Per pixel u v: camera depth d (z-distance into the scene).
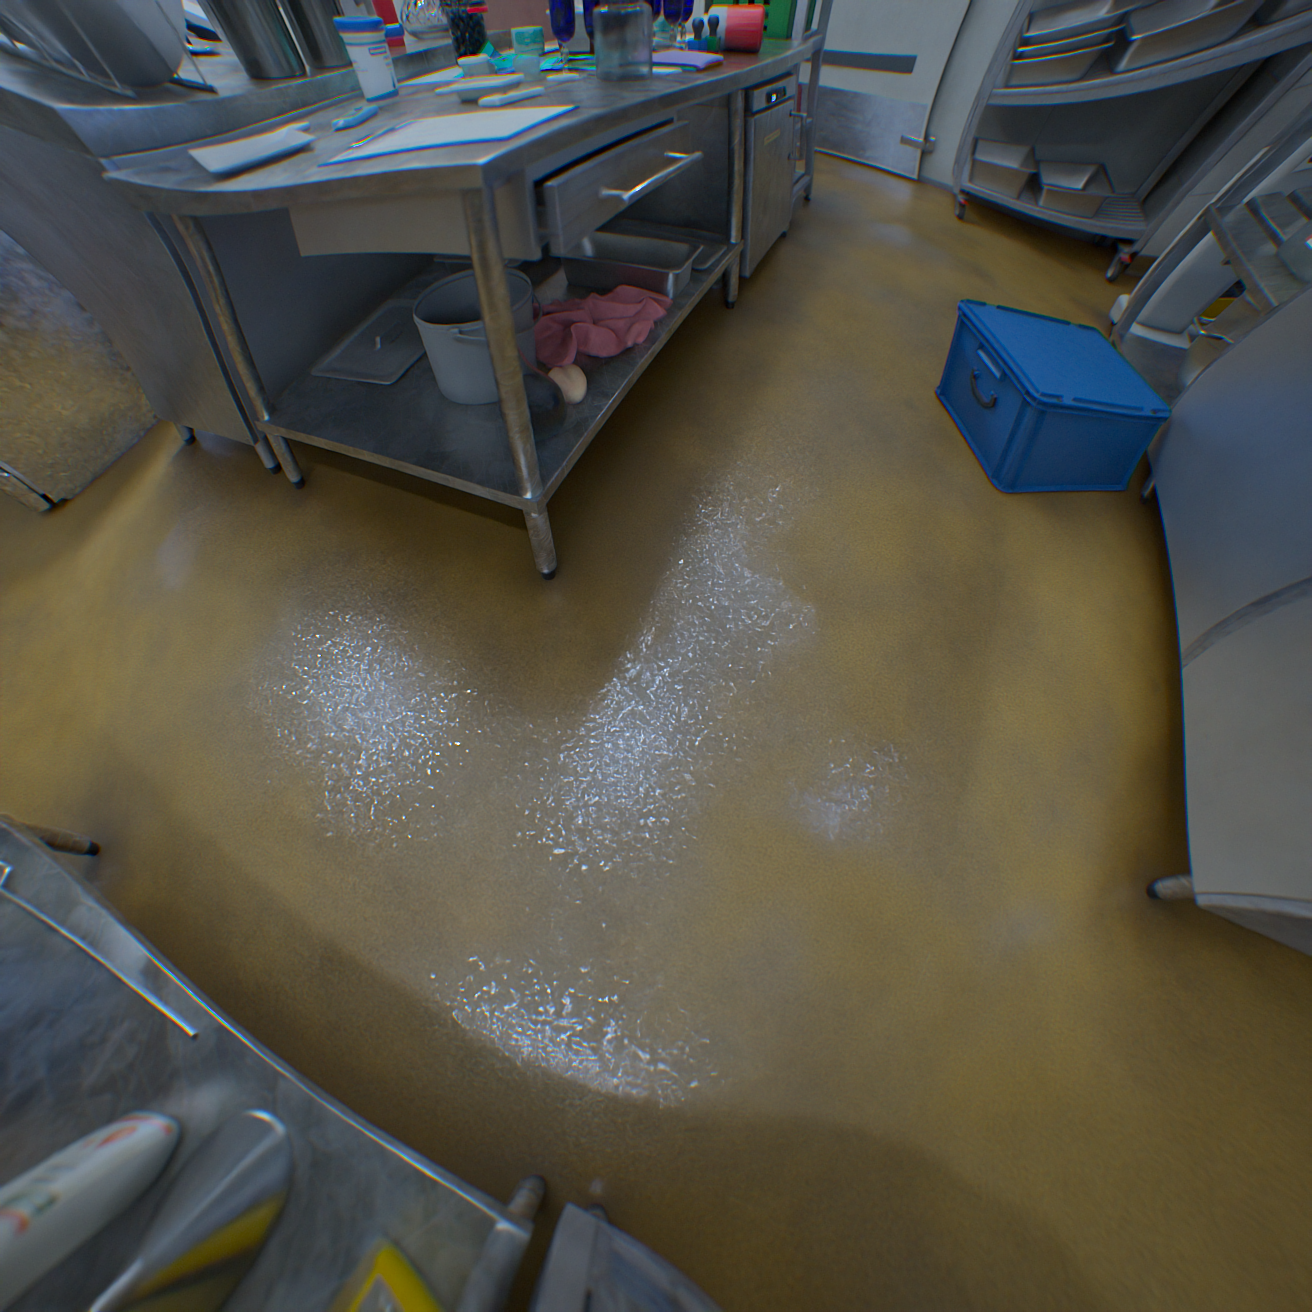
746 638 1.224
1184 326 1.700
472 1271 0.519
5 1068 0.634
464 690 1.182
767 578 1.293
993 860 0.971
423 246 0.813
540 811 1.062
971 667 1.174
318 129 0.865
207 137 0.854
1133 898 0.878
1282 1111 0.739
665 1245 0.662
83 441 1.495
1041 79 1.926
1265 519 0.839
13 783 1.056
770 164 1.559
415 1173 0.564
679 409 1.562
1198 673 0.893
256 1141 0.558
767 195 1.650
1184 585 1.018
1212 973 0.810
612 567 1.316
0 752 1.097
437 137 0.657
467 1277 0.517
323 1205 0.549
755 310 1.811
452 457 1.159
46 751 1.097
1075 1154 0.700
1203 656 0.891
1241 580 0.844
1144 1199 0.687
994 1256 0.656
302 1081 0.626
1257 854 0.682
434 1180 0.560
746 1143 0.740
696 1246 0.660
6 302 1.229
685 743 1.120
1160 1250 0.671
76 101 0.757
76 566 1.409
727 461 1.465
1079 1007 0.792
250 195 0.675
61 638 1.271
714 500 1.403
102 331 1.370
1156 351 1.563
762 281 1.913
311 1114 0.595
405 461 1.161
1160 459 1.226
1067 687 1.137
